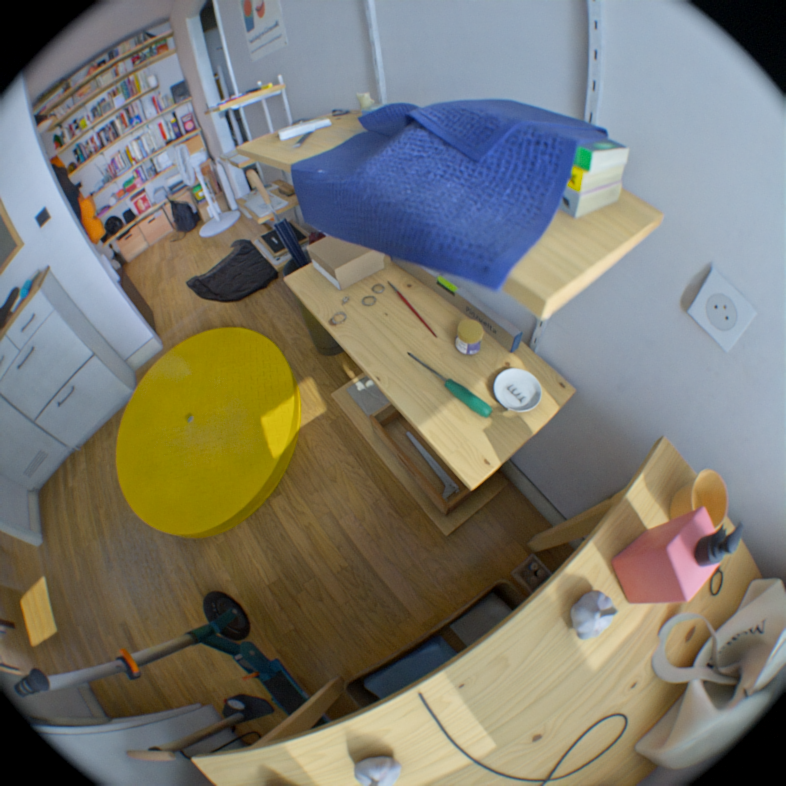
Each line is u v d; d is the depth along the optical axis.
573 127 0.205
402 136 0.261
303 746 0.216
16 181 0.371
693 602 0.246
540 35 0.185
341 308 0.752
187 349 1.487
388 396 0.626
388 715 0.248
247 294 1.745
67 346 0.976
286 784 0.165
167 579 0.976
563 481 0.830
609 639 0.260
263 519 1.112
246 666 0.698
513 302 0.630
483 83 0.321
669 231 0.266
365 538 1.059
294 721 0.411
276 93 0.709
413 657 0.776
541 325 0.582
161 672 0.730
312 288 0.802
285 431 1.199
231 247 2.103
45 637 0.617
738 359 0.251
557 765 0.154
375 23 0.315
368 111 0.378
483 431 0.568
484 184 0.232
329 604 0.941
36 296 0.713
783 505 0.197
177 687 0.702
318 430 1.286
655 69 0.115
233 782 0.148
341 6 0.304
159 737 0.323
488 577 0.948
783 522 0.194
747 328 0.220
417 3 0.233
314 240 0.942
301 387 1.397
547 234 0.215
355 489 1.153
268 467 1.129
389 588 0.962
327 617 0.916
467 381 0.622
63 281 0.933
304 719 0.442
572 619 0.278
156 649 0.451
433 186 0.242
